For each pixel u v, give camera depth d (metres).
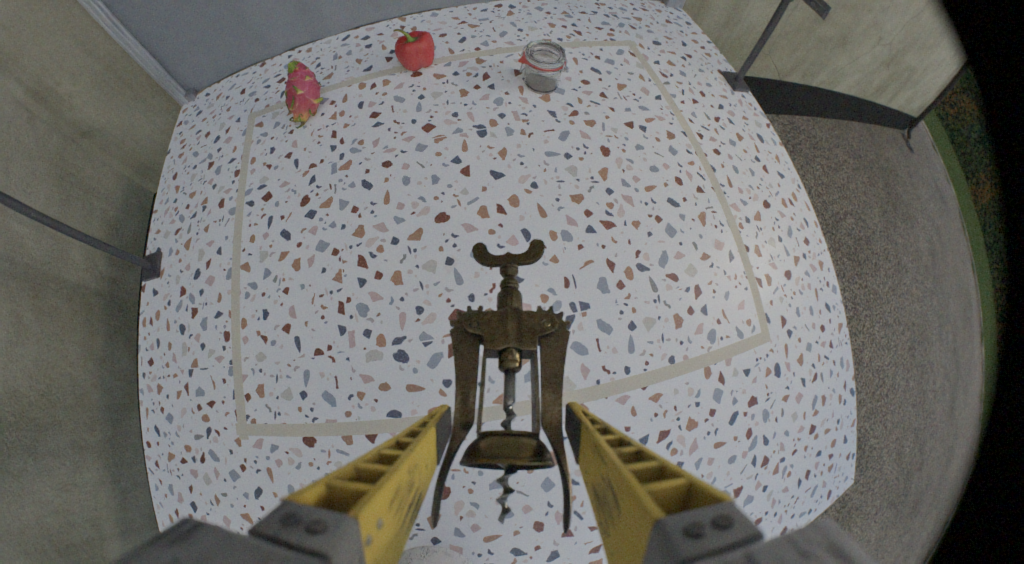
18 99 0.467
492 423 0.422
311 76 0.568
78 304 0.776
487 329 0.166
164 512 0.438
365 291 0.501
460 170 0.534
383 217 0.531
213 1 0.520
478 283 0.479
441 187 0.531
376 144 0.576
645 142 0.501
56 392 0.607
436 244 0.505
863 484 0.509
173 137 0.710
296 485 0.431
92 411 0.731
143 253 1.138
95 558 0.471
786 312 0.375
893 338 0.668
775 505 0.283
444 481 0.129
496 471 0.402
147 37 0.524
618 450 0.077
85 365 0.756
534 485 0.388
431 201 0.526
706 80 0.521
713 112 0.497
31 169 0.581
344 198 0.553
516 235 0.490
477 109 0.566
